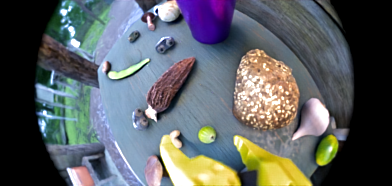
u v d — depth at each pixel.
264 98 0.082
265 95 0.082
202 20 0.098
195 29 0.121
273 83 0.082
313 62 0.109
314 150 0.056
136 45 0.194
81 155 0.465
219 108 0.127
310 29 0.074
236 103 0.104
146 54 0.177
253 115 0.087
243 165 0.099
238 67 0.121
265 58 0.098
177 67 0.122
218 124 0.122
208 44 0.152
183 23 0.176
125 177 0.704
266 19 0.170
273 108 0.077
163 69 0.159
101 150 0.827
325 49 0.057
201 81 0.140
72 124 1.462
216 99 0.130
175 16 0.163
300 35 0.110
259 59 0.100
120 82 0.179
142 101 0.154
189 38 0.163
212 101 0.131
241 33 0.145
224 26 0.110
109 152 0.833
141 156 0.132
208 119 0.126
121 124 0.155
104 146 0.866
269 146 0.096
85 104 1.237
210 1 0.069
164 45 0.156
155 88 0.119
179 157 0.056
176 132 0.121
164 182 0.112
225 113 0.123
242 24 0.149
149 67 0.167
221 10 0.081
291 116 0.073
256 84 0.090
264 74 0.088
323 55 0.070
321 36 0.054
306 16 0.064
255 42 0.136
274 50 0.125
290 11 0.093
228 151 0.110
